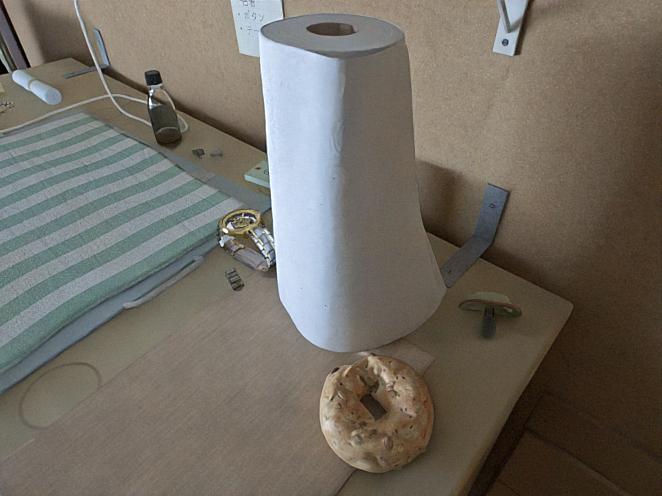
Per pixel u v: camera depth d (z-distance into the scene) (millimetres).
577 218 443
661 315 435
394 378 353
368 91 272
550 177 441
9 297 451
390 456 314
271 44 282
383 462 313
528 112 424
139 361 398
